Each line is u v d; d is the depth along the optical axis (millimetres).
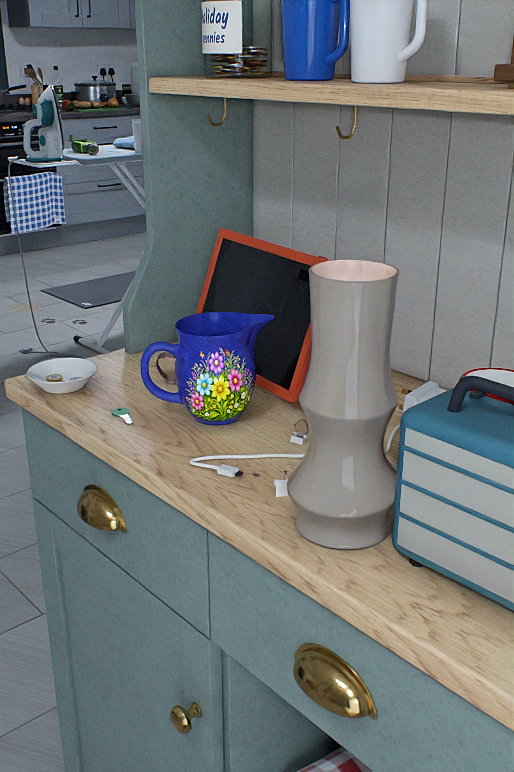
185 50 1151
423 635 644
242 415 1032
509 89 766
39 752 1651
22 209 5483
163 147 1173
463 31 956
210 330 1033
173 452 938
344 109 1121
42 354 3806
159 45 1122
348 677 733
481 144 976
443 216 1043
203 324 1029
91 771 1347
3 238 5601
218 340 945
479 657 621
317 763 1062
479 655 623
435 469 671
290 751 1078
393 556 745
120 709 1187
